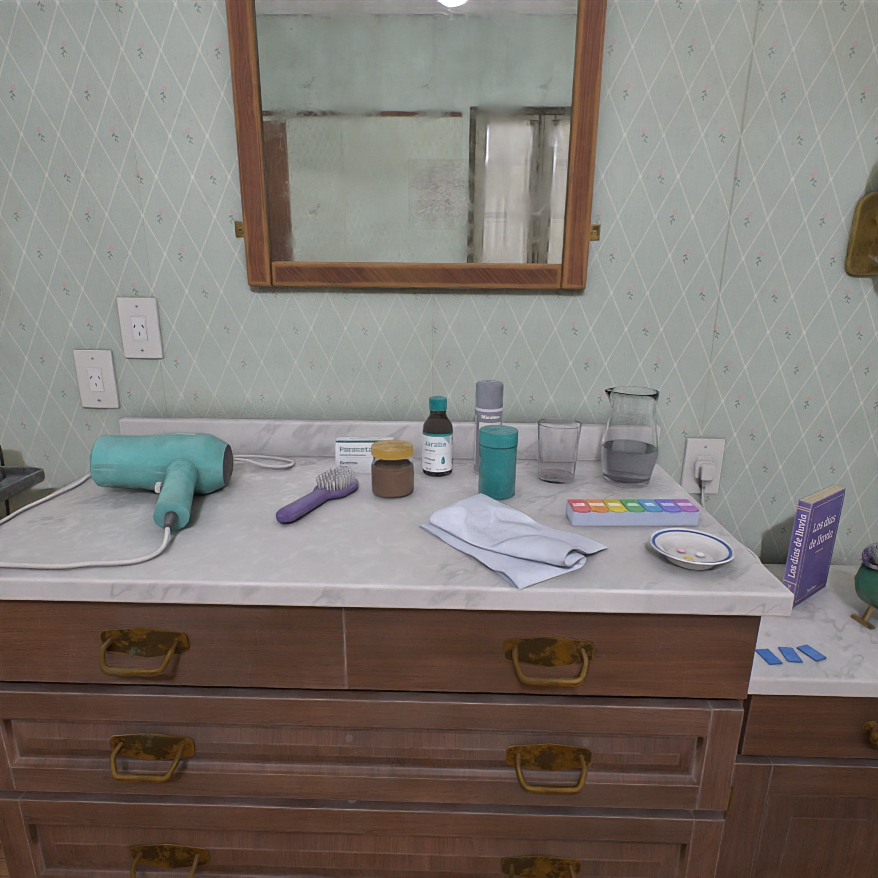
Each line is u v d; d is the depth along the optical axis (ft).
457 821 2.574
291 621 2.318
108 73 3.296
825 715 2.916
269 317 3.645
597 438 3.657
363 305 3.610
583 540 2.515
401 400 3.768
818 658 2.943
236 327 3.667
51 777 2.564
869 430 3.744
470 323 3.624
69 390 3.806
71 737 2.509
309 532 2.657
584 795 2.517
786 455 3.803
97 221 3.515
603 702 2.413
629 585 2.229
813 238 3.439
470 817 2.566
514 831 2.581
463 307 3.598
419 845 2.637
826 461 3.807
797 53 3.184
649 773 2.508
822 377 3.659
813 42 3.168
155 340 3.683
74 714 2.469
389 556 2.440
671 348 3.634
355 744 2.482
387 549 2.501
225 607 2.308
